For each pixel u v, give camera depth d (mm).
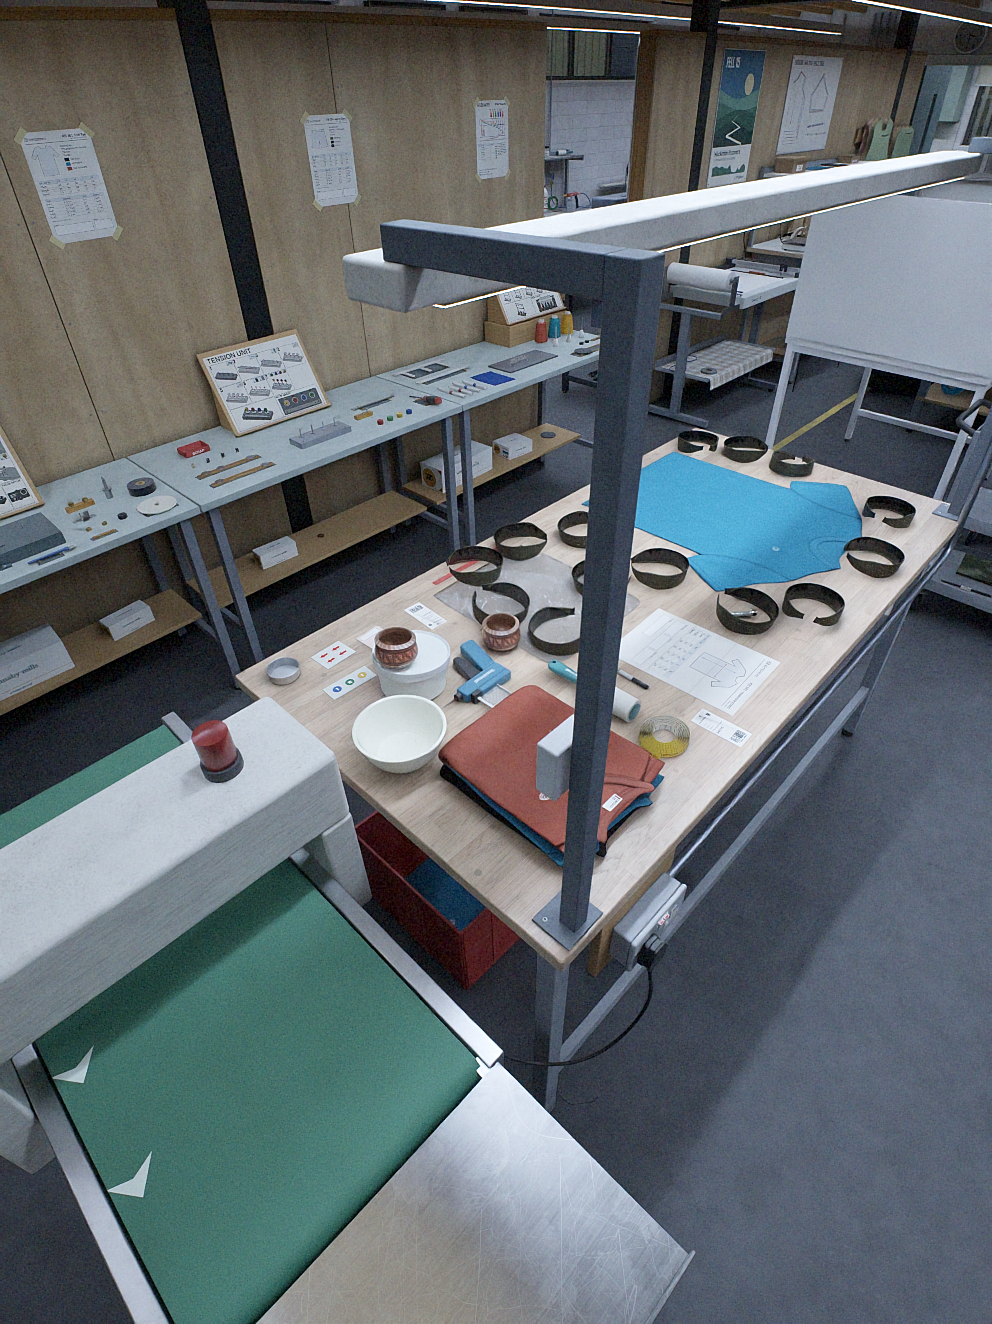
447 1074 951
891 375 5003
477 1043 985
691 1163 1519
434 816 1167
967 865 2076
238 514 3064
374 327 3139
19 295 2154
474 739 1227
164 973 1069
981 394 2829
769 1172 1500
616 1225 820
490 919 1731
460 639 1534
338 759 1271
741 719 1324
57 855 921
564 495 3990
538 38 3068
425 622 1584
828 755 2431
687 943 1917
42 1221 1454
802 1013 1761
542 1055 1350
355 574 3403
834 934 1923
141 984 1056
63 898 871
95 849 927
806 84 4696
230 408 2690
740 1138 1553
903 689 2680
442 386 3107
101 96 2074
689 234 871
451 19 2742
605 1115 1598
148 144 2219
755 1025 1743
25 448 2356
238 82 2320
